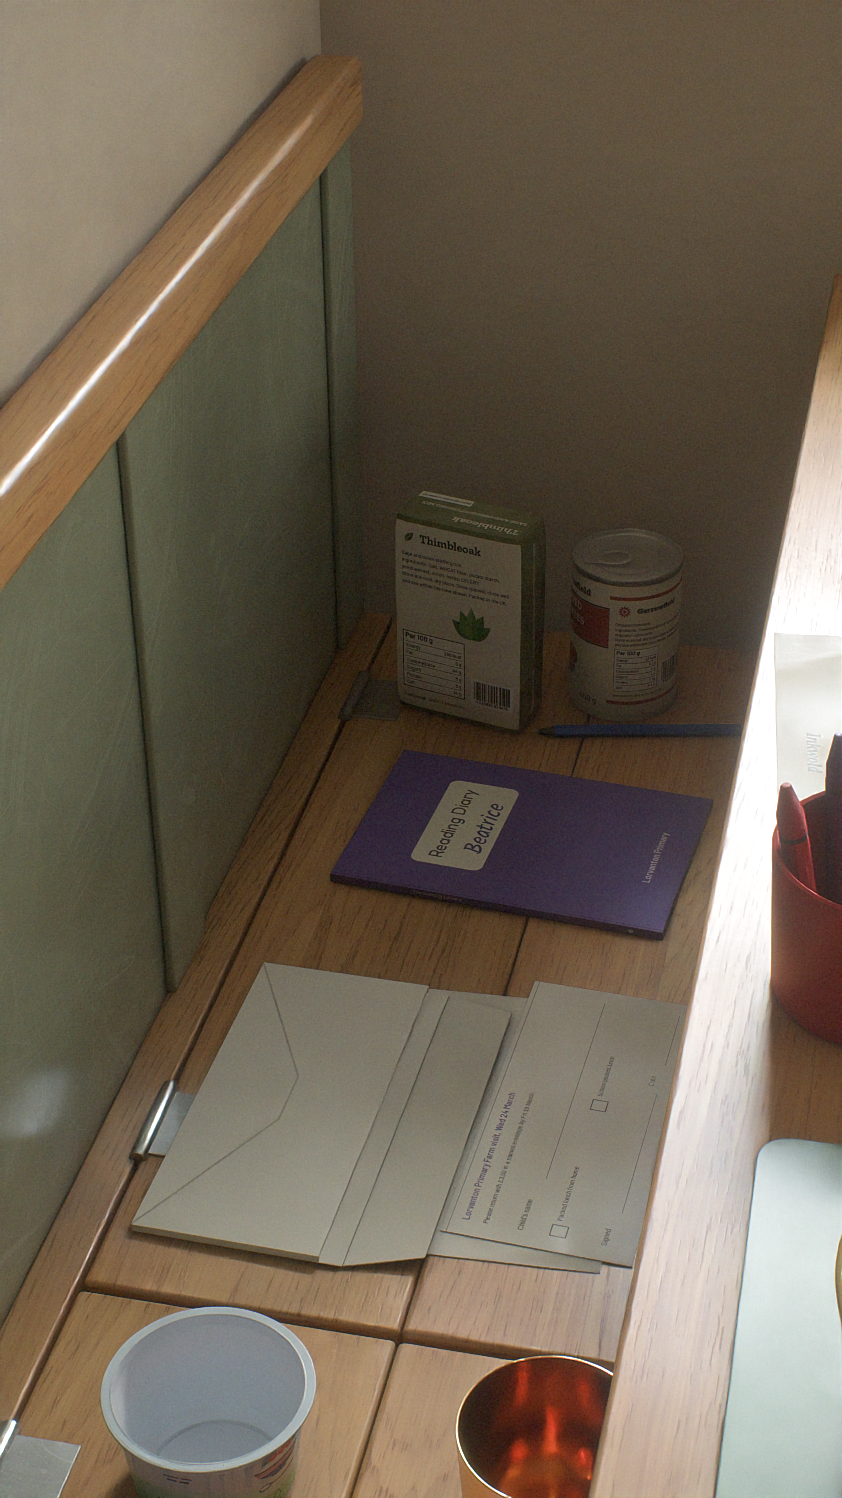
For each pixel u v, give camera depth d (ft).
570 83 5.009
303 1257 3.851
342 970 4.507
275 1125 4.111
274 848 4.850
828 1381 2.385
